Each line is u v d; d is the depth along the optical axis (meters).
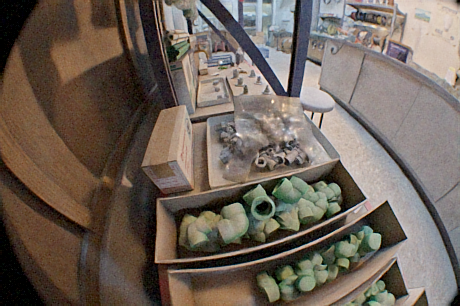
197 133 0.553
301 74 0.545
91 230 0.211
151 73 0.827
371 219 0.267
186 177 0.339
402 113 0.768
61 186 0.164
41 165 0.109
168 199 0.260
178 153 0.311
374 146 1.069
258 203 0.257
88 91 0.284
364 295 0.129
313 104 0.650
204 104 0.694
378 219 0.244
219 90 0.821
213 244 0.245
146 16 0.261
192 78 0.721
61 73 0.153
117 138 0.460
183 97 0.586
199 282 0.213
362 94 1.169
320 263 0.206
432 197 0.498
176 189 0.362
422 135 0.602
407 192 0.694
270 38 5.289
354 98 1.294
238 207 0.244
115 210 0.317
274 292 0.175
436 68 0.726
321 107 0.644
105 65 0.354
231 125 0.525
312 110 0.661
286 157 0.405
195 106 0.711
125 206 0.373
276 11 4.688
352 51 1.106
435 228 0.401
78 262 0.129
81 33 0.177
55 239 0.094
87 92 0.280
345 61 1.257
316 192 0.313
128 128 0.520
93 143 0.317
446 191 0.373
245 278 0.224
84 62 0.237
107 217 0.289
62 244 0.108
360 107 1.243
